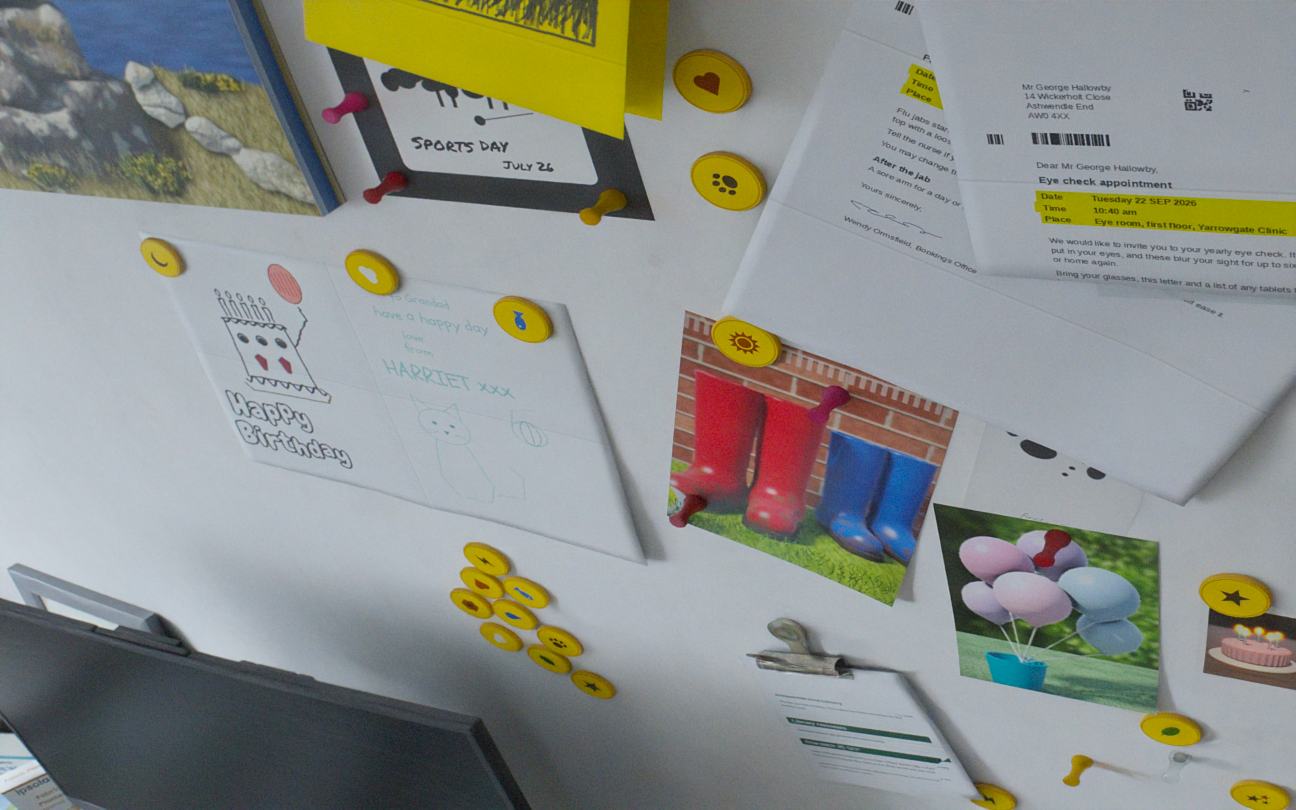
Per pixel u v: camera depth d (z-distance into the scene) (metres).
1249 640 0.681
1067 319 0.584
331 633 1.060
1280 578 0.646
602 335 0.693
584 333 0.697
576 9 0.519
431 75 0.573
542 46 0.537
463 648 0.986
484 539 0.867
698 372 0.686
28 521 1.179
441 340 0.743
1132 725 0.763
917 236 0.579
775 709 0.871
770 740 0.914
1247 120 0.492
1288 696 0.696
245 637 1.142
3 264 0.879
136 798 1.047
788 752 0.917
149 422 0.940
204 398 0.885
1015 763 0.830
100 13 0.643
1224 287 0.533
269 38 0.632
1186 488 0.615
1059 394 0.612
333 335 0.778
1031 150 0.529
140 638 0.888
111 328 0.874
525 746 1.068
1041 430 0.628
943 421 0.650
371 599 0.988
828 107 0.550
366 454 0.848
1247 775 0.761
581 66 0.533
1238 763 0.756
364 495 0.887
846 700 0.835
